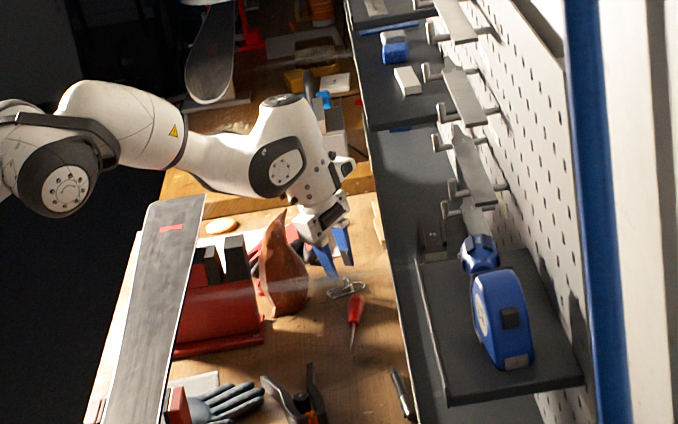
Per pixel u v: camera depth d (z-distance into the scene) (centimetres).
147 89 695.7
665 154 67.5
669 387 76.0
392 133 226.1
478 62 139.3
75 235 507.6
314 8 388.7
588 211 73.0
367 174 265.2
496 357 100.7
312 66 338.9
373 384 184.6
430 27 123.0
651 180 71.8
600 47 69.3
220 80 298.9
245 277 199.3
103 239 498.7
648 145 71.1
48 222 526.5
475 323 106.6
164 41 665.3
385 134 226.2
